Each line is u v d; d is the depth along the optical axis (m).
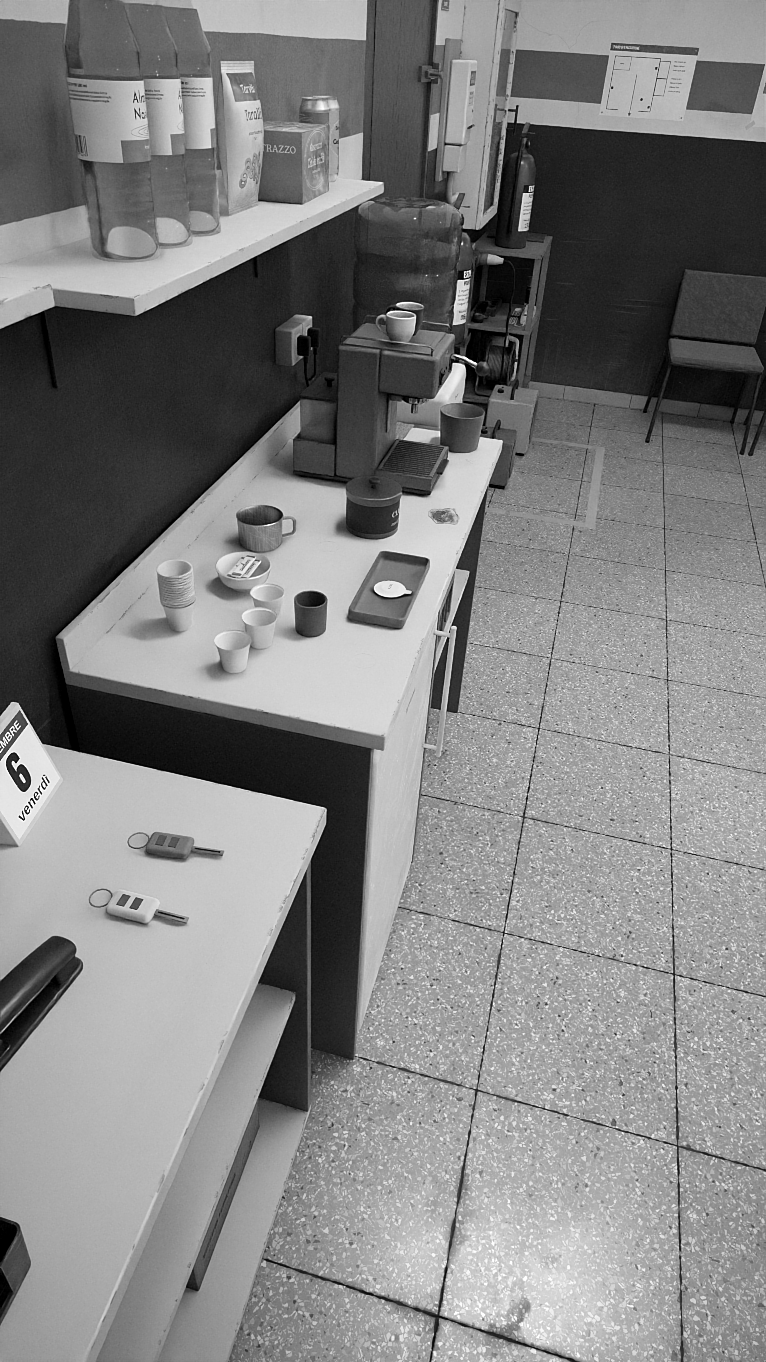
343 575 1.586
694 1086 1.761
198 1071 0.817
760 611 3.301
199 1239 1.066
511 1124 1.681
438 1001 1.889
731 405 4.991
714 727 2.713
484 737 2.619
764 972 1.990
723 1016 1.893
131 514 1.475
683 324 4.664
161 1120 0.779
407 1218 1.537
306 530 1.723
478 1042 1.816
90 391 1.281
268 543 1.630
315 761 1.290
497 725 2.668
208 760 1.350
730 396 4.964
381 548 1.677
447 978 1.937
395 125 2.639
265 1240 1.403
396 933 2.028
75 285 0.973
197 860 1.025
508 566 3.491
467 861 2.217
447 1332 1.404
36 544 1.223
